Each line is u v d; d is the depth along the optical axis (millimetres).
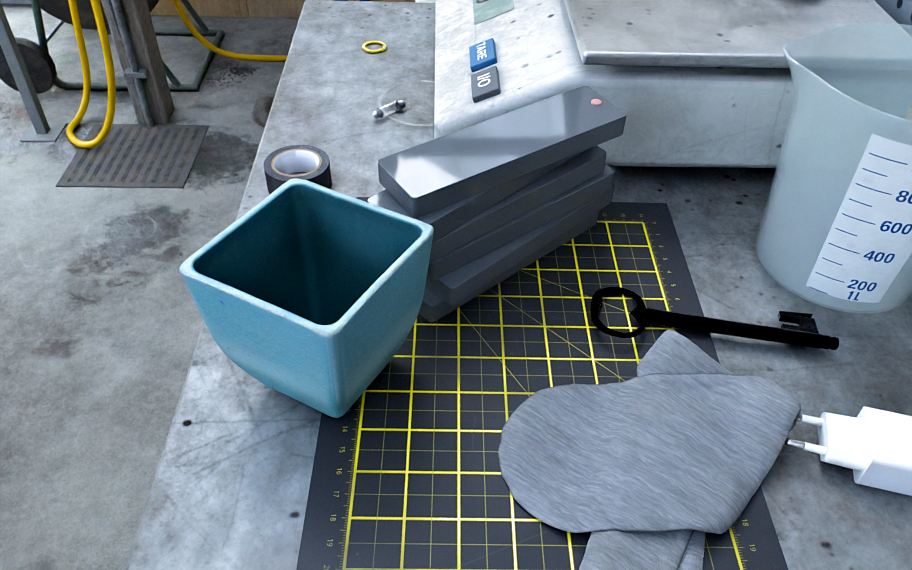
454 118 527
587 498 358
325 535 348
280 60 2591
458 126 527
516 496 363
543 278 479
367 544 345
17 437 1461
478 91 528
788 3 552
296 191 399
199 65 2562
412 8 778
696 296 471
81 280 1783
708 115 523
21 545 1301
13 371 1579
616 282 479
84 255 1847
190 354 1625
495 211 435
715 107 519
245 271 384
